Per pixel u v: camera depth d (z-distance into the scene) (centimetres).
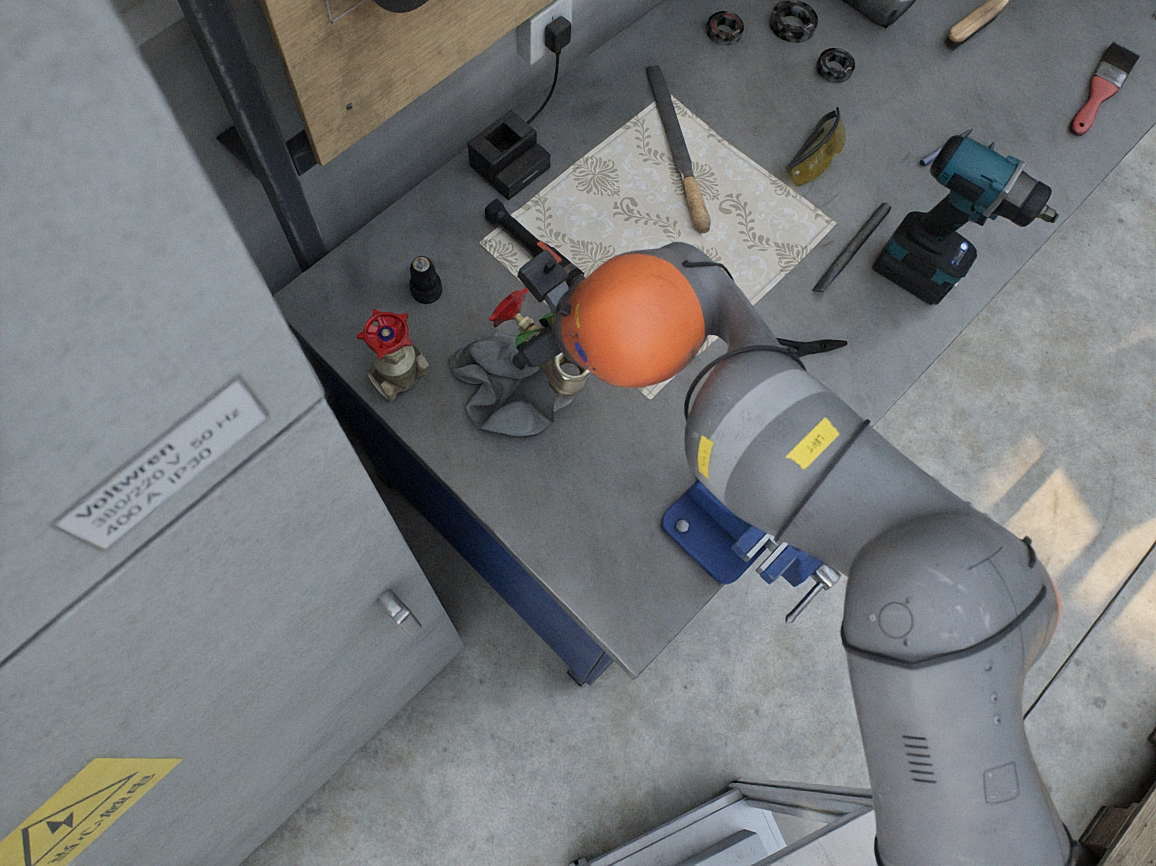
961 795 58.3
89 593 53.0
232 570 66.0
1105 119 147.2
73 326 36.0
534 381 124.5
